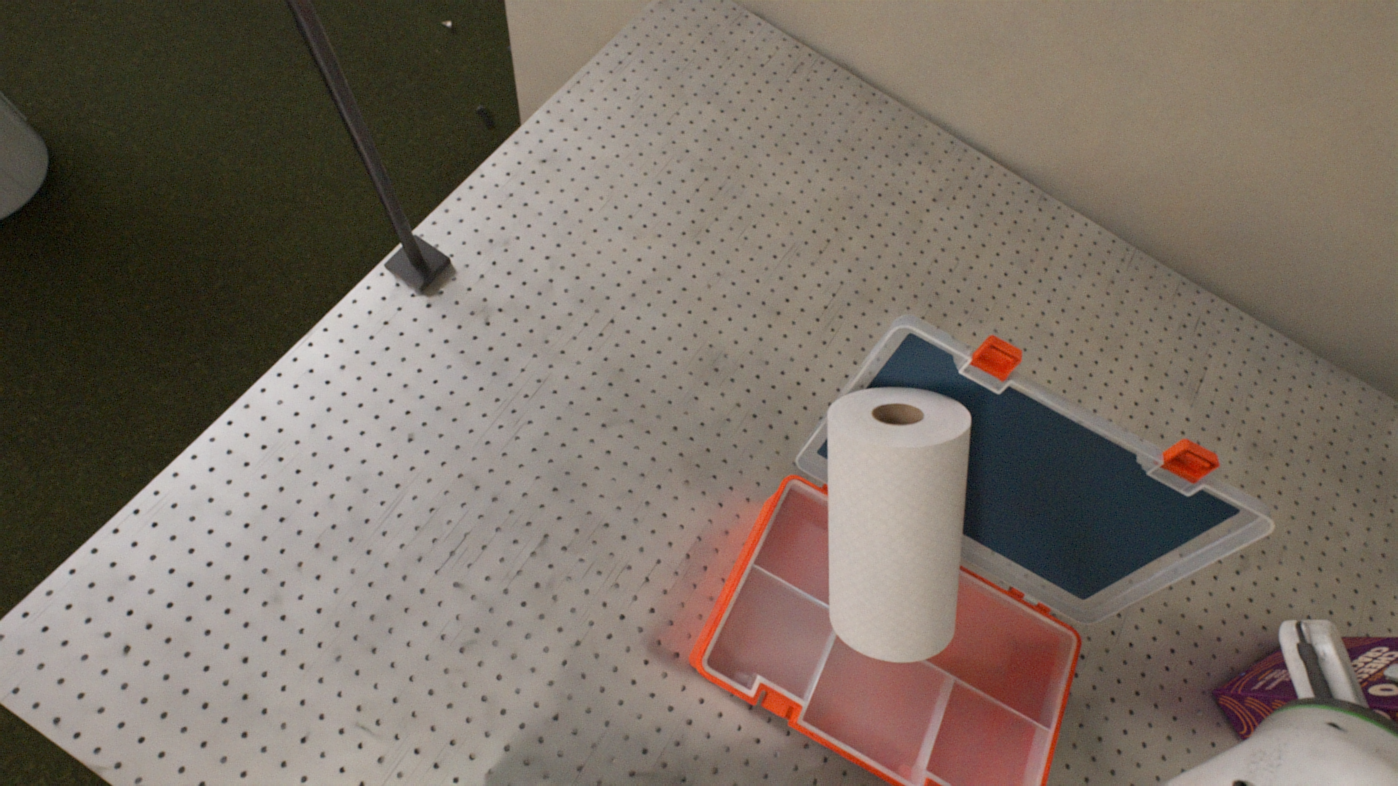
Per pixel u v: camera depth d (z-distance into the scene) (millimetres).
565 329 910
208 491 776
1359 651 800
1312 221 972
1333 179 918
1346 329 1071
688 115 1067
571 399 877
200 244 1695
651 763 744
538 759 730
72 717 687
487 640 763
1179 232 1090
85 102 1785
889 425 597
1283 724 478
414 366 862
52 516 1441
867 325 981
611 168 1011
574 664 768
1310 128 886
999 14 979
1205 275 1124
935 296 1016
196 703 704
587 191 991
